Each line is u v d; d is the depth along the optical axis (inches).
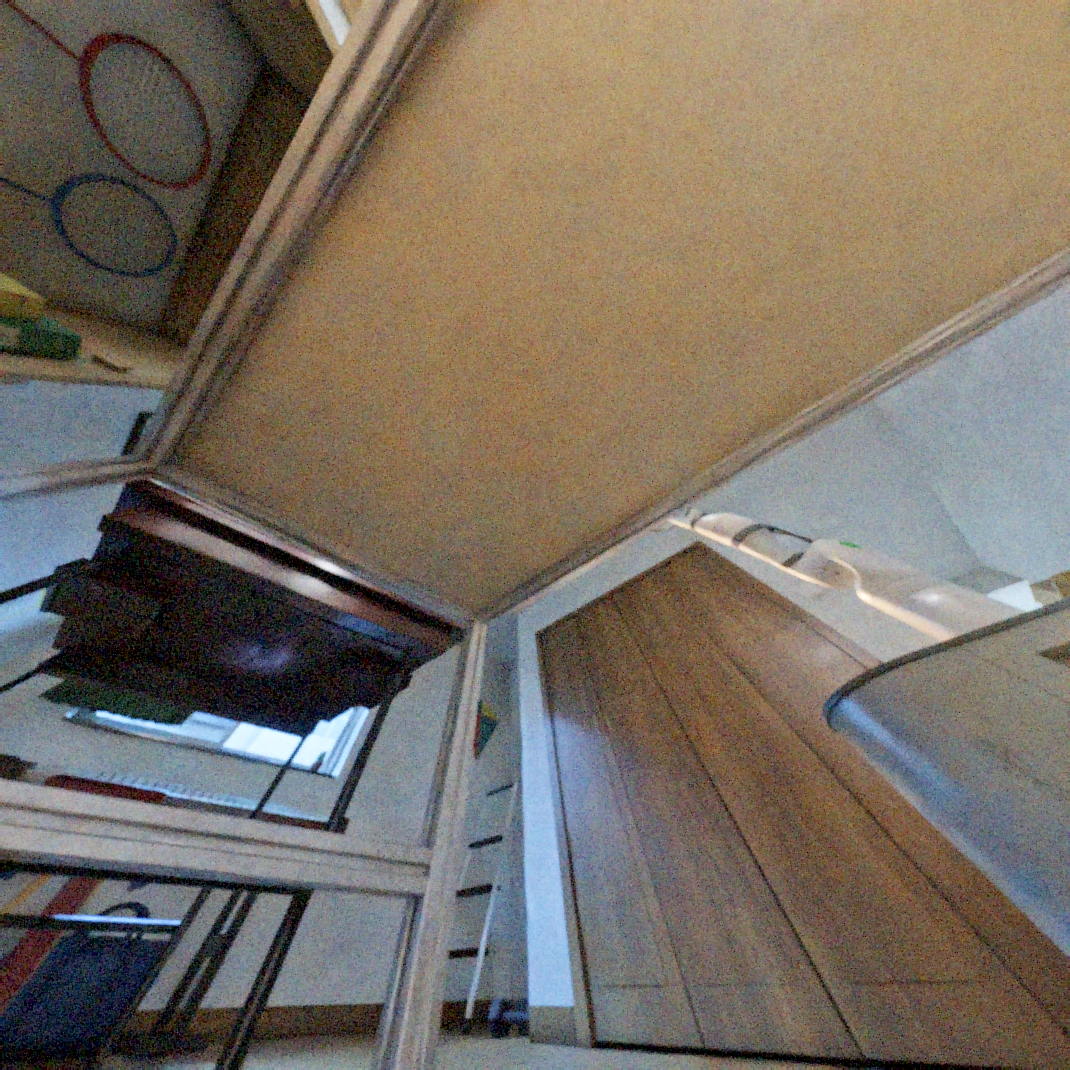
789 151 14.38
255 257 15.49
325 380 19.64
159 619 32.94
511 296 17.32
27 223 21.25
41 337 19.24
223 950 46.05
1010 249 16.37
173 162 24.09
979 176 14.87
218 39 21.09
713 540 87.21
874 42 12.73
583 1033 39.73
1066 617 9.17
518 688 140.38
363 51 12.05
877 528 109.53
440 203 15.25
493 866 84.92
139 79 20.04
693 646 68.27
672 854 46.48
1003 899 29.01
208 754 69.50
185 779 64.67
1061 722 8.10
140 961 43.64
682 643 70.61
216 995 49.15
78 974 40.34
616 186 14.97
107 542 27.26
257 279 15.72
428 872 13.72
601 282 17.01
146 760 63.58
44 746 57.72
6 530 39.19
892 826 35.75
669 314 17.84
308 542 24.99
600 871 50.83
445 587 29.87
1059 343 50.74
